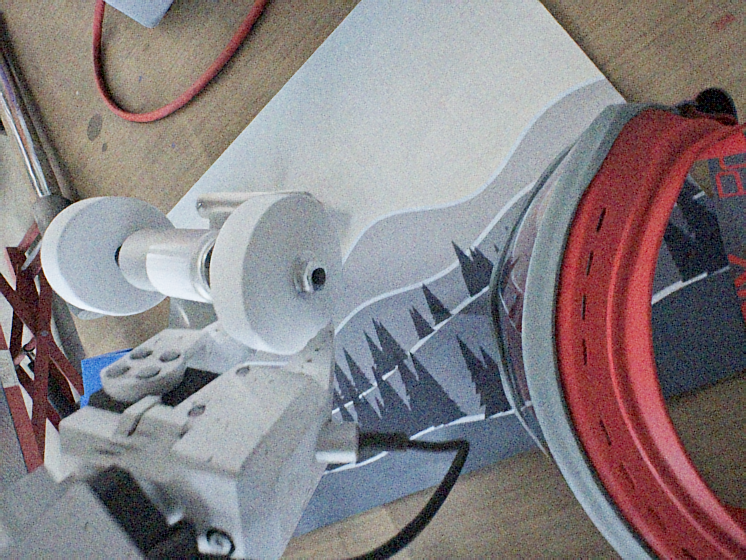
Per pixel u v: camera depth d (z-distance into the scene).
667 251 0.145
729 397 0.140
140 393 0.100
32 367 1.726
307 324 0.164
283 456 0.085
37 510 0.056
